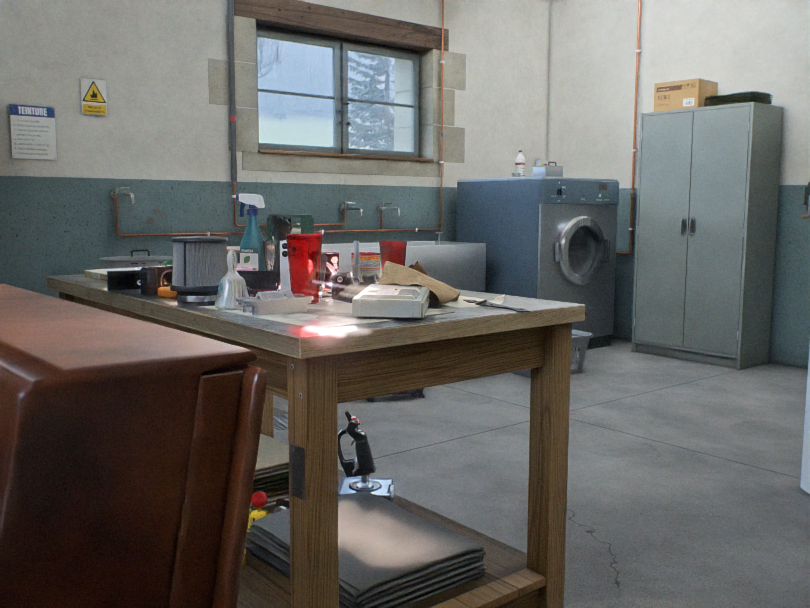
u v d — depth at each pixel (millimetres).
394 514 2153
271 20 5492
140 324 875
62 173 4734
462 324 1675
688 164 5824
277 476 2422
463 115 6702
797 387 5092
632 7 6586
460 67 6627
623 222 6806
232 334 1631
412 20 6269
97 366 648
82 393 632
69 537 636
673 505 3061
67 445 628
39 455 615
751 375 5453
